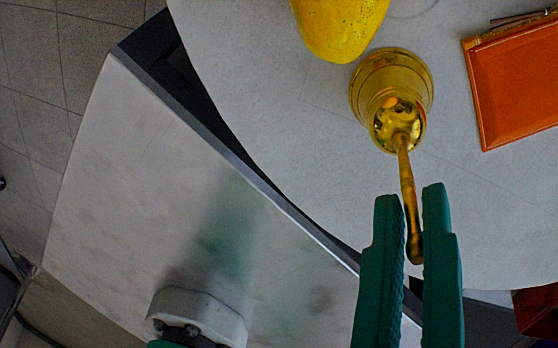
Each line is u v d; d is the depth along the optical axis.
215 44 0.227
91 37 0.797
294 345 0.533
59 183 1.240
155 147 0.311
